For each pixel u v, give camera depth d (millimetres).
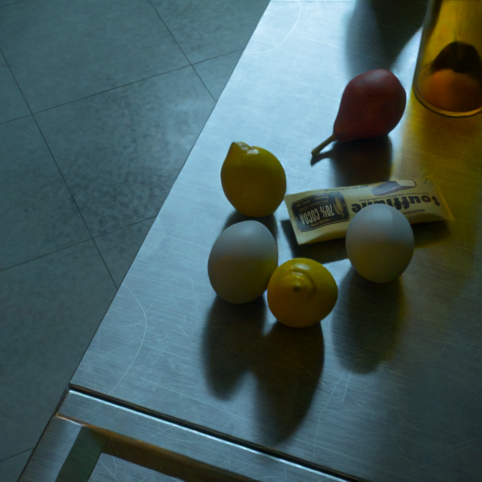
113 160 2174
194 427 833
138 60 2377
